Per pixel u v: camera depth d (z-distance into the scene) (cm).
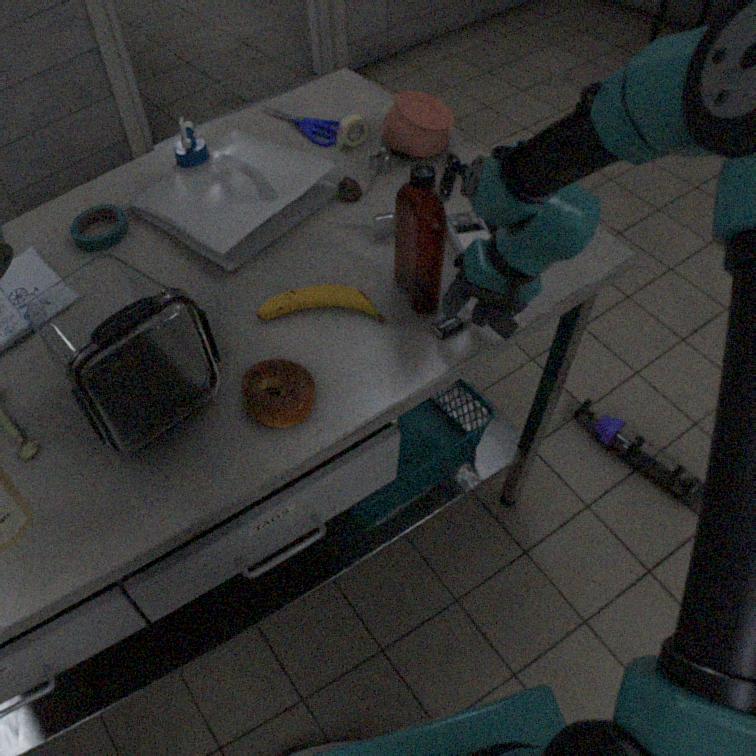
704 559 34.6
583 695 127.0
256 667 146.5
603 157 51.1
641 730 35.0
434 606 145.6
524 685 131.2
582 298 90.4
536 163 58.6
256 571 94.3
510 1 289.7
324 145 118.6
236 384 91.8
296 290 95.8
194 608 132.8
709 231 189.6
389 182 109.8
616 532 144.8
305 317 96.1
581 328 104.8
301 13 325.0
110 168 263.2
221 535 90.1
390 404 84.9
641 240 193.1
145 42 338.3
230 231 103.4
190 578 93.6
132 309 78.5
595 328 178.2
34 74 222.2
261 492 83.4
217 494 82.7
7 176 245.0
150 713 145.1
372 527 134.7
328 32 261.9
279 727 137.8
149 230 114.7
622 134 45.9
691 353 166.7
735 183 33.3
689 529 140.7
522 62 262.8
